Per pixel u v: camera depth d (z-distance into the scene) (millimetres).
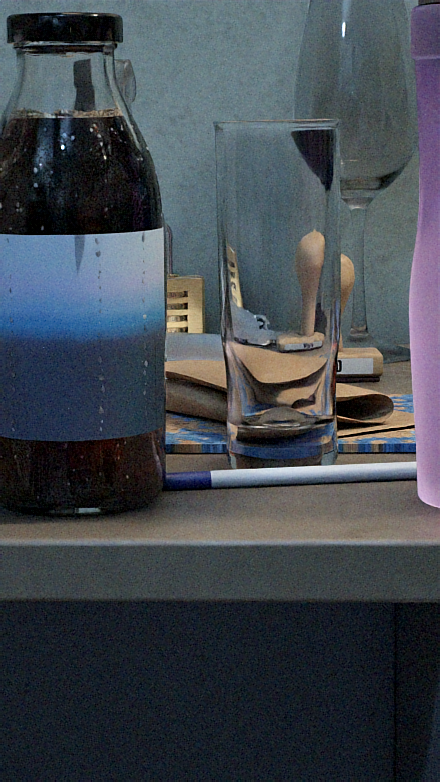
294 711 1202
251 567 653
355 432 828
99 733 1214
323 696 1200
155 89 1176
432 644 768
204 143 1180
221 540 653
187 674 1203
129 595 658
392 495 722
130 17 1170
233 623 1196
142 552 655
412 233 1180
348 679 1196
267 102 1173
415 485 740
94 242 666
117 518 688
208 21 1167
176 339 1080
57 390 673
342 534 657
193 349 1070
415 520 677
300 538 653
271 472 741
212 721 1207
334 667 1196
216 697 1204
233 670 1201
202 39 1169
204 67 1172
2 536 662
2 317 678
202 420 877
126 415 683
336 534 657
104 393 677
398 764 1160
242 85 1172
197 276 1146
